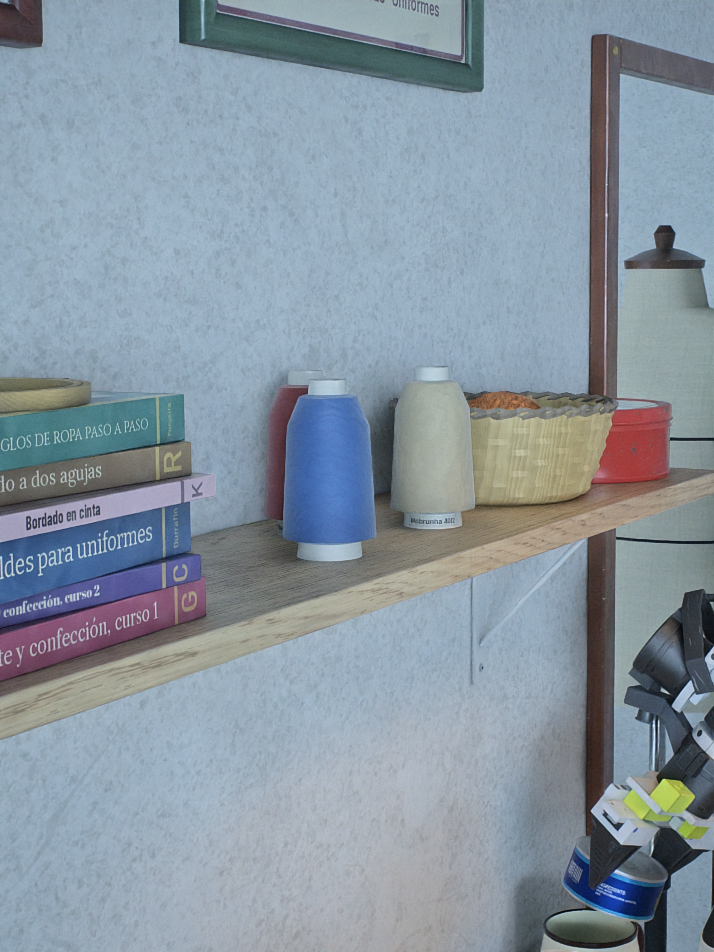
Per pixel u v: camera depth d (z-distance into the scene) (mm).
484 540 1175
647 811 1440
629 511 1375
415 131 1454
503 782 1671
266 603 962
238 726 1274
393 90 1419
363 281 1394
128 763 1164
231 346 1241
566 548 1770
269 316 1280
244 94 1238
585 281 1775
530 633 1706
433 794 1547
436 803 1552
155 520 890
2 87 1024
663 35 1923
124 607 863
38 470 816
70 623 826
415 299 1469
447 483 1218
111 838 1152
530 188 1651
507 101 1599
